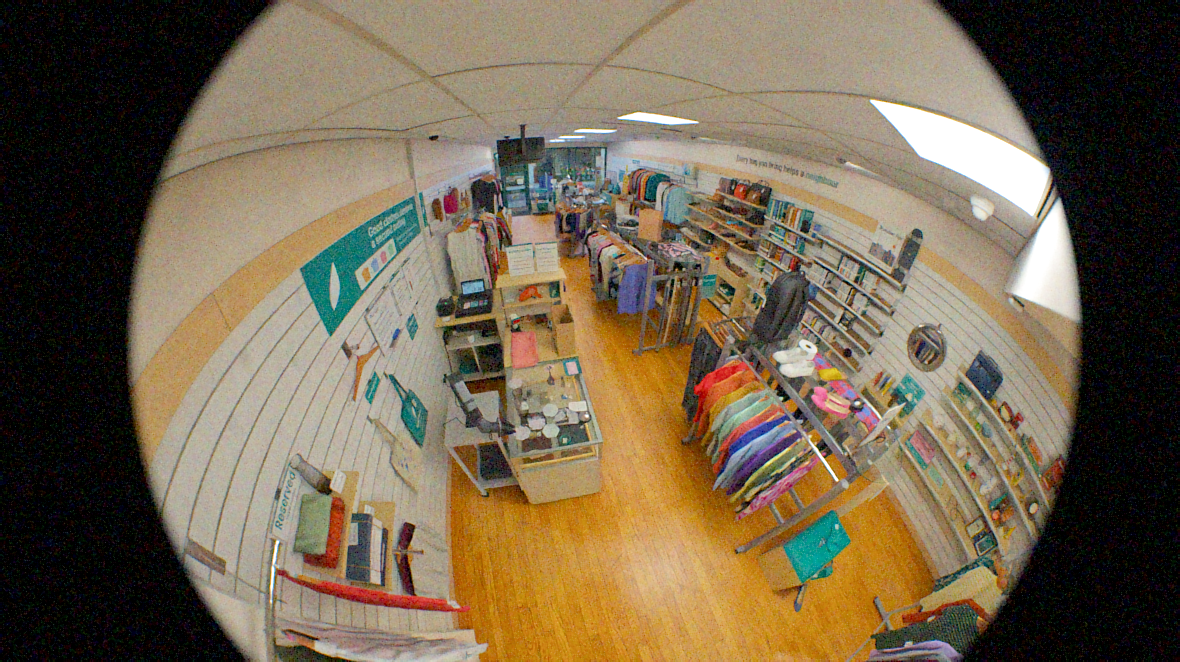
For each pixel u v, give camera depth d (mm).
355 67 269
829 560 1212
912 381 1665
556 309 2283
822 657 792
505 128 2620
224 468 231
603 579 1641
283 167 492
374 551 678
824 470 2241
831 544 1288
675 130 2803
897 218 1574
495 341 2873
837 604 1137
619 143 8179
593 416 1794
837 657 729
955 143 211
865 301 2057
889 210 1635
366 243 1299
